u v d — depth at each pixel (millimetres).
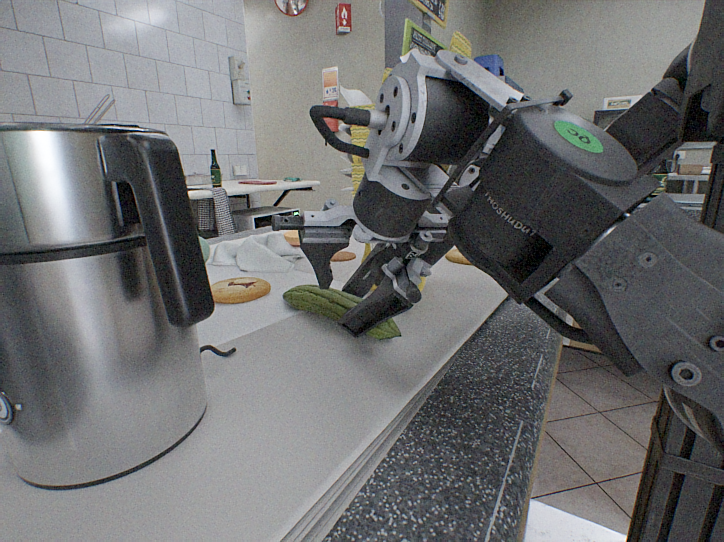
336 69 3805
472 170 337
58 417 205
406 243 337
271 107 4367
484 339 412
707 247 143
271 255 680
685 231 146
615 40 3678
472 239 213
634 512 435
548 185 168
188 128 2713
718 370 134
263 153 4602
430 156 229
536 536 605
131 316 214
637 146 429
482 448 257
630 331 147
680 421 345
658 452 369
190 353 260
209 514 204
